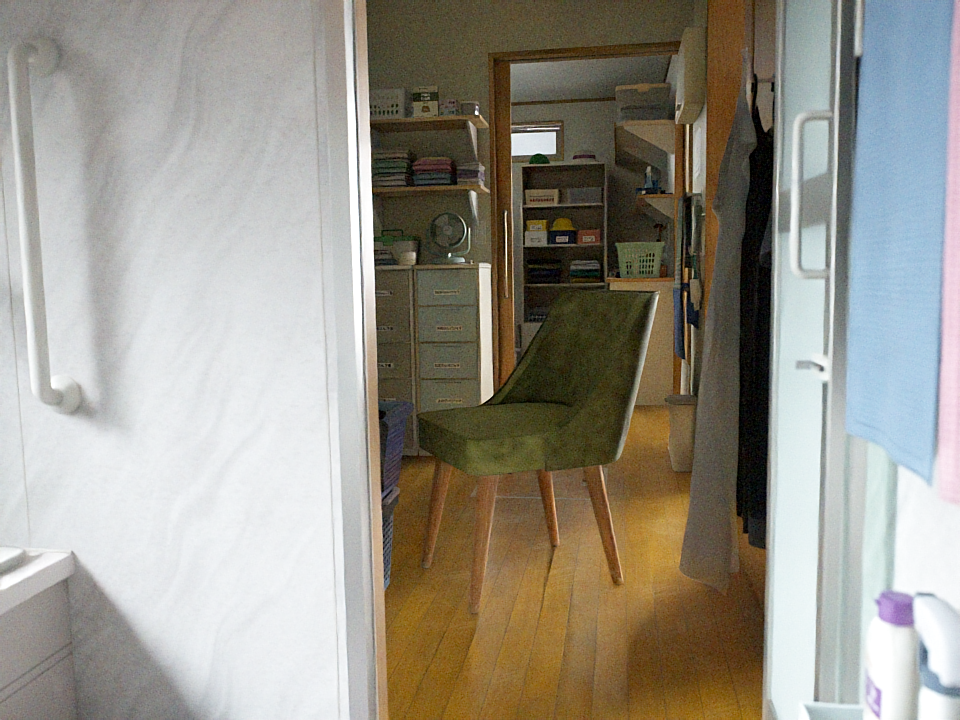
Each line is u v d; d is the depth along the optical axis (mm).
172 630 1525
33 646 1453
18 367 1519
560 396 2663
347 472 1413
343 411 1402
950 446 622
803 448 1111
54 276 1487
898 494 959
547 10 4162
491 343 4347
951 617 660
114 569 1531
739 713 1687
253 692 1511
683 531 2864
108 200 1453
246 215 1414
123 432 1498
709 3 3305
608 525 2362
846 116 918
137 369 1479
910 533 919
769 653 1322
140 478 1502
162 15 1400
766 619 1331
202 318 1448
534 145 7421
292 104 1380
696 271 3589
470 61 4252
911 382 701
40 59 1422
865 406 843
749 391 1798
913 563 909
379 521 1566
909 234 700
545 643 2022
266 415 1448
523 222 7065
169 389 1473
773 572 1307
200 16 1390
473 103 4113
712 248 3405
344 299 1380
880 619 783
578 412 2219
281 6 1365
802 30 1112
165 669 1536
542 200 7054
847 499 969
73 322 1490
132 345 1476
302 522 1458
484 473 2153
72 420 1512
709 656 1938
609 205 7263
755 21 2315
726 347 1895
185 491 1490
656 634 2060
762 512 1753
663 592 2327
